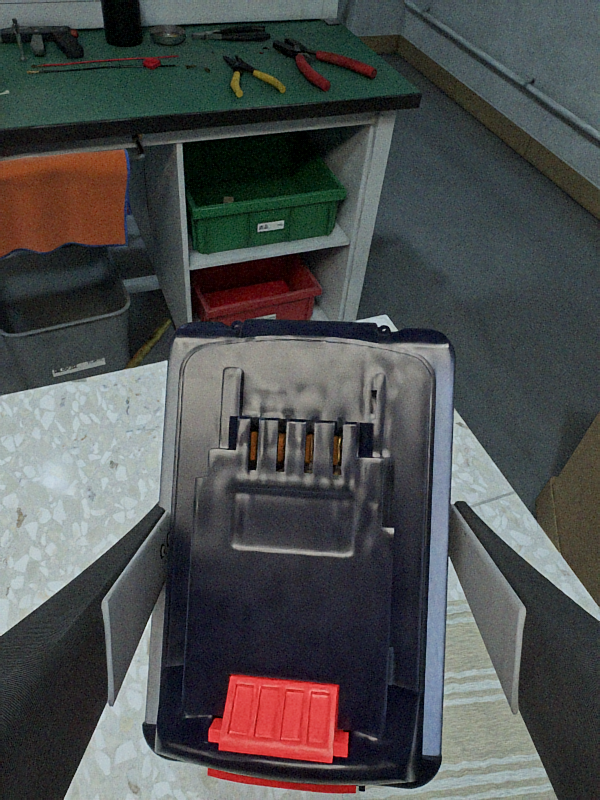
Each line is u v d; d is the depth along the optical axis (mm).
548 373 1860
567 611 107
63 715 95
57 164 989
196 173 1513
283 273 1731
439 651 152
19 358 1395
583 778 87
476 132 2934
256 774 132
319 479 141
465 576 149
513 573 122
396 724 139
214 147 1484
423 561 150
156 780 422
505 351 1912
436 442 155
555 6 2460
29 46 1191
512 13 2677
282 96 1128
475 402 1757
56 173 997
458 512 161
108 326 1424
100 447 603
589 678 89
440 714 151
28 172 976
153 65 1157
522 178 2665
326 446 141
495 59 2831
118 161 1016
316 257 1651
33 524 543
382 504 139
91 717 107
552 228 2412
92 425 621
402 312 1999
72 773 100
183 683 142
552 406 1770
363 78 1213
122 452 601
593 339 1982
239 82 1154
